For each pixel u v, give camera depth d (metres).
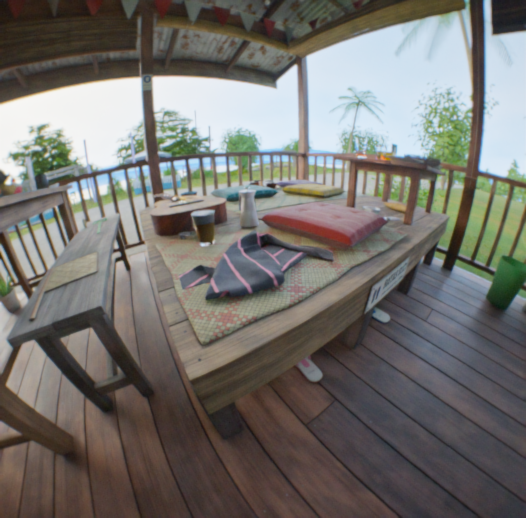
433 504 0.205
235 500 0.308
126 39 0.818
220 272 0.466
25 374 0.508
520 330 0.584
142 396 0.569
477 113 0.691
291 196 1.479
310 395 0.590
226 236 0.733
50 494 0.193
